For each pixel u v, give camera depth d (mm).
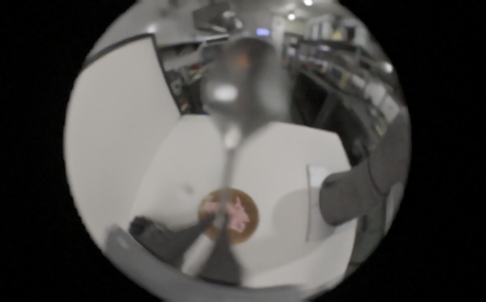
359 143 1195
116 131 208
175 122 587
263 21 1657
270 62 55
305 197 286
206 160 413
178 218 262
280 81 60
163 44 560
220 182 352
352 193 133
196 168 391
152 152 429
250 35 2240
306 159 382
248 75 67
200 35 1283
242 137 83
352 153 799
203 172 379
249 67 62
